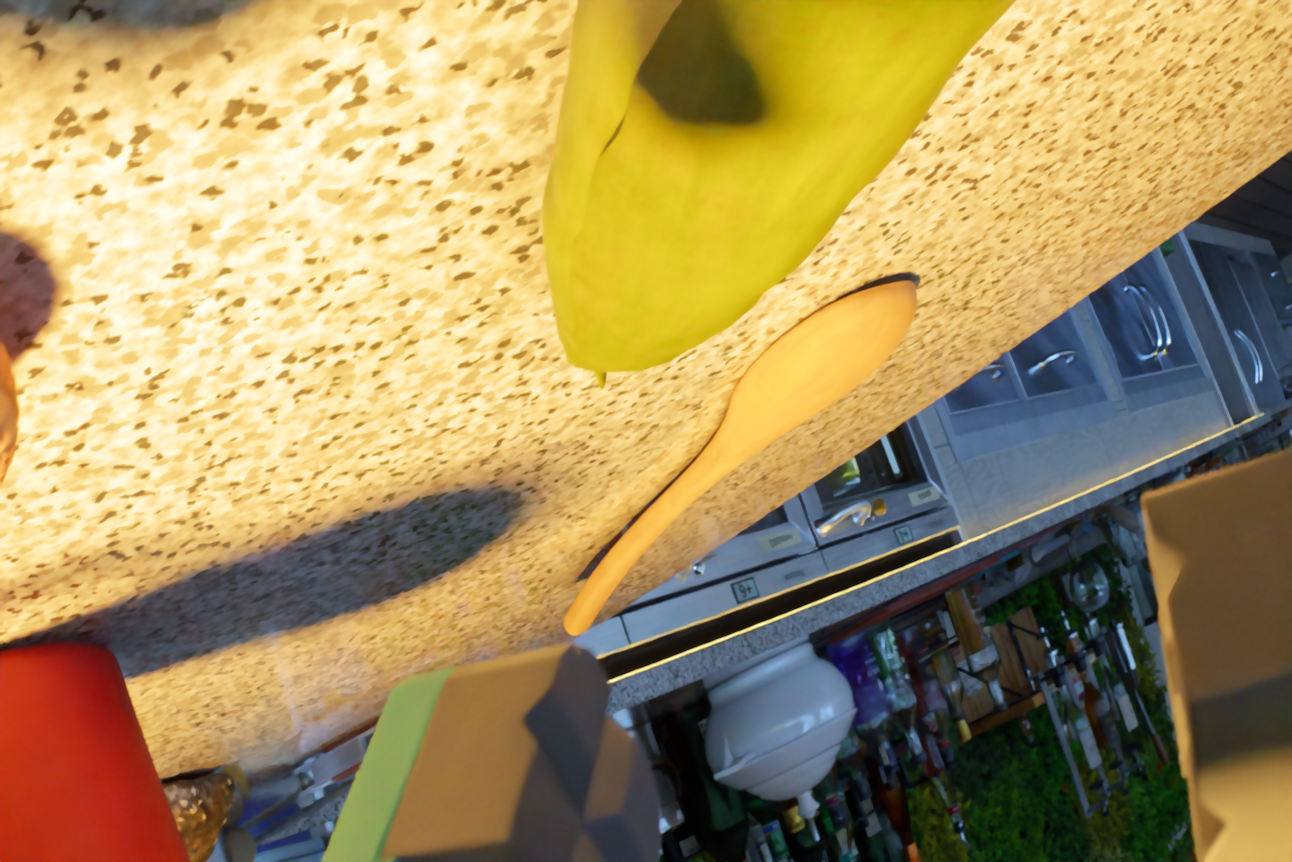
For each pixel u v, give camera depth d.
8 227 0.121
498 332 0.213
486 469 0.285
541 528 0.364
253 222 0.145
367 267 0.170
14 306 0.135
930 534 1.981
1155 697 4.266
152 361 0.164
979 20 0.086
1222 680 0.050
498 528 0.341
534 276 0.199
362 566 0.314
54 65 0.103
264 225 0.147
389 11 0.121
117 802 0.244
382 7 0.120
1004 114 0.222
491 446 0.271
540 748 0.074
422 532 0.310
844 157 0.104
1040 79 0.213
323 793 0.801
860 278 0.278
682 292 0.136
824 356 0.289
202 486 0.215
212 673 0.349
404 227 0.164
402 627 0.408
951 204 0.257
